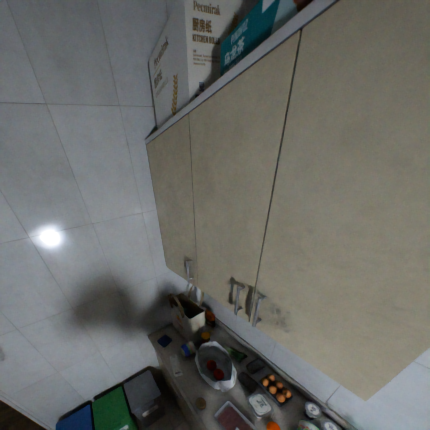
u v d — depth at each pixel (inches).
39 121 25.71
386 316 12.02
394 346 12.24
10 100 23.62
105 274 41.13
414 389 21.01
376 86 9.06
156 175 32.99
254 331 43.00
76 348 46.17
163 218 37.29
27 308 36.02
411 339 11.38
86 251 36.82
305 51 10.76
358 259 12.20
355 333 14.02
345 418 30.33
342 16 9.17
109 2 24.11
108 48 25.91
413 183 9.17
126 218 37.90
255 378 40.40
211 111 17.91
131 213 37.96
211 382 36.35
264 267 19.33
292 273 16.77
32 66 23.30
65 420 51.90
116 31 25.57
